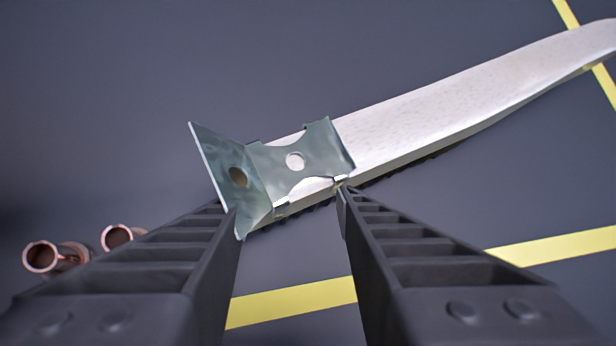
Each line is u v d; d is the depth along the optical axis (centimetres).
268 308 15.5
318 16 22.7
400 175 19.3
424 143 14.2
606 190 21.5
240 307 15.3
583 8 28.2
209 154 10.6
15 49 18.1
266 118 19.2
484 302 5.6
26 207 15.3
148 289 6.8
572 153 22.1
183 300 5.7
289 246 16.7
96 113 17.5
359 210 10.4
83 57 18.6
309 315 15.7
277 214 12.4
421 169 19.7
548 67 15.8
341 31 22.6
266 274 16.0
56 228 15.2
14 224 15.0
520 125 22.3
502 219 19.4
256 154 12.3
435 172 19.8
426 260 6.9
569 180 21.3
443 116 14.7
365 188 18.6
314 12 22.8
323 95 20.4
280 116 19.4
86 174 16.3
